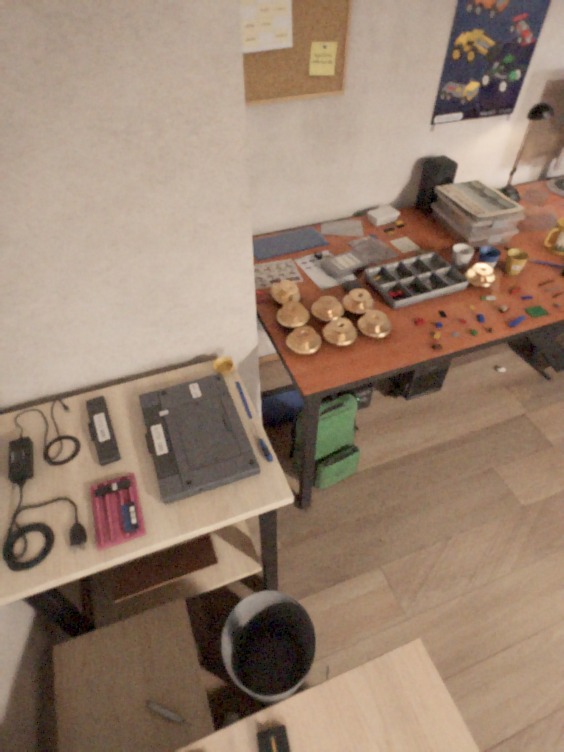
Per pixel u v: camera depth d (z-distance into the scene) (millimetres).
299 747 748
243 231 1161
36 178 913
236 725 767
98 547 962
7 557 953
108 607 1303
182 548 1206
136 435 1171
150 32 821
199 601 1598
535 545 1737
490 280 1577
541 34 1726
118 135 913
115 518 1007
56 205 960
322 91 1569
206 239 1139
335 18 1433
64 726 998
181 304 1244
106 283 1122
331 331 1395
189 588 1339
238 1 836
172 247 1120
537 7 1647
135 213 1031
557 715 1381
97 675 1063
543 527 1785
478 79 1755
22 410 1225
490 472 1953
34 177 910
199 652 1446
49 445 1146
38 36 770
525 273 1665
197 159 1000
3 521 1012
